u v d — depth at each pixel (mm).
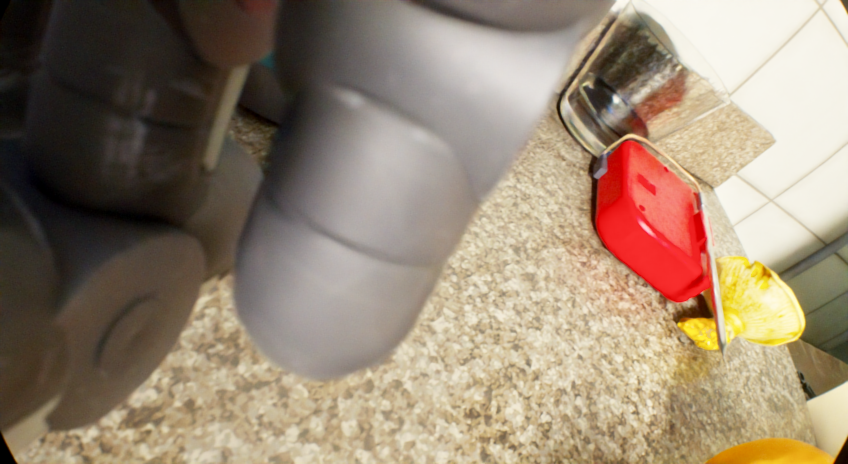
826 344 610
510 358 147
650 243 195
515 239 188
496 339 149
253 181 62
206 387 98
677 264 195
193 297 53
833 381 347
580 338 169
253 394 103
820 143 327
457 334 143
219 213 54
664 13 270
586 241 213
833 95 290
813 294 502
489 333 149
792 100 302
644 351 184
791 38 265
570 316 174
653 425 160
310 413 106
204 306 110
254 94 148
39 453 72
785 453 109
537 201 214
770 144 324
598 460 138
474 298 156
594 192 249
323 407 109
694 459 159
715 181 363
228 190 56
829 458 100
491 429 127
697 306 230
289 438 101
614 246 206
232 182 57
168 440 88
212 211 53
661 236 192
